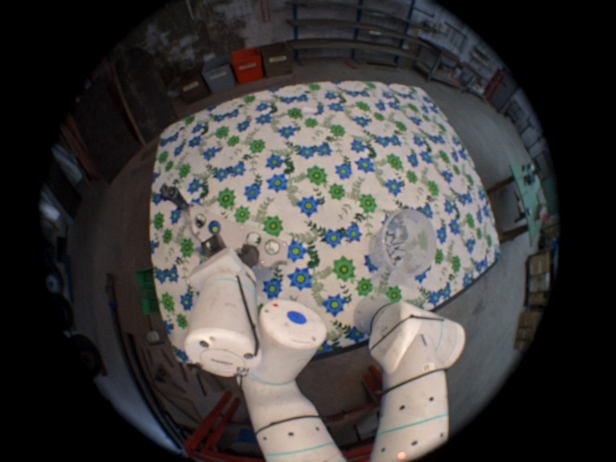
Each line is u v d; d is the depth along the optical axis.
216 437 0.453
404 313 0.256
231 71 1.660
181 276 0.664
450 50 1.253
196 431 0.412
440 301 0.614
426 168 0.761
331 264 0.670
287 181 0.748
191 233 0.706
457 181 0.747
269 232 0.701
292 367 0.216
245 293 0.261
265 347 0.215
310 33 1.578
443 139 0.814
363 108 0.850
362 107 0.852
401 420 0.095
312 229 0.701
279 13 1.139
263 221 0.712
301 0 0.909
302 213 0.716
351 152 0.778
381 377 0.929
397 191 0.733
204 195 0.744
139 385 0.933
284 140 0.798
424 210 0.711
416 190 0.733
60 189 0.883
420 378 0.145
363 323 0.548
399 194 0.729
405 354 0.202
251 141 0.802
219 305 0.207
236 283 0.269
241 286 0.261
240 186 0.748
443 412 0.070
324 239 0.692
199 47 1.317
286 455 0.080
